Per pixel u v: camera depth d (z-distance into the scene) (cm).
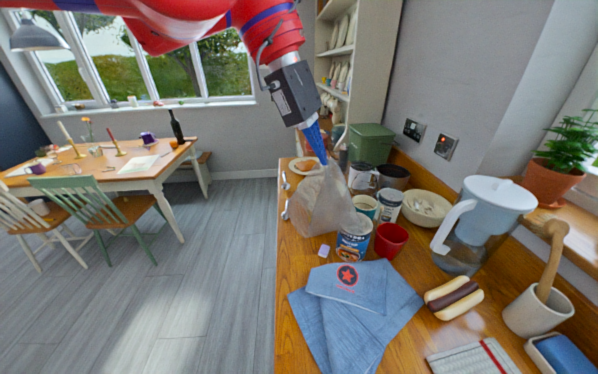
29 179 103.5
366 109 105.4
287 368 34.5
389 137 87.0
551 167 46.3
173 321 120.6
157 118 222.7
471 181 42.0
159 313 124.5
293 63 32.0
